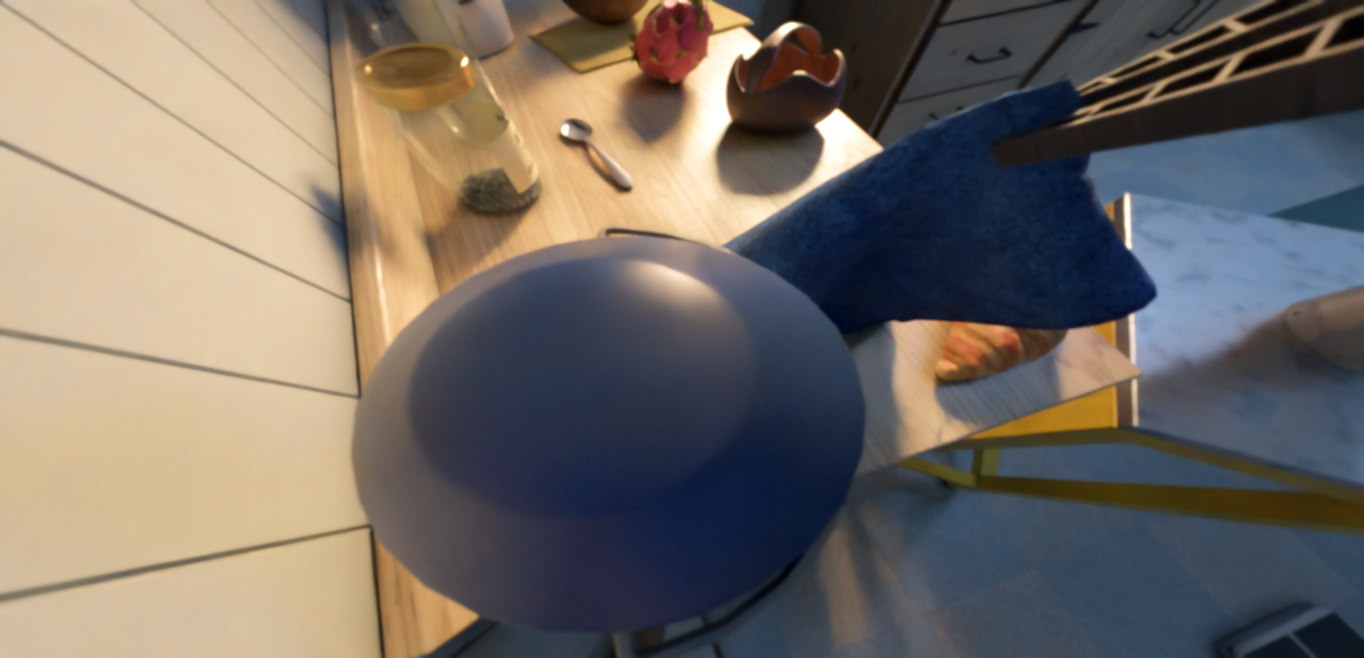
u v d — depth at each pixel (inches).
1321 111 2.62
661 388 2.53
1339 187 56.79
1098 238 4.42
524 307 2.86
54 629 3.58
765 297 3.44
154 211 6.20
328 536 6.44
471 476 2.40
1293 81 2.58
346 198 11.24
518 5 22.48
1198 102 2.93
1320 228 15.31
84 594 3.82
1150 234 15.38
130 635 3.97
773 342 3.00
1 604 3.41
